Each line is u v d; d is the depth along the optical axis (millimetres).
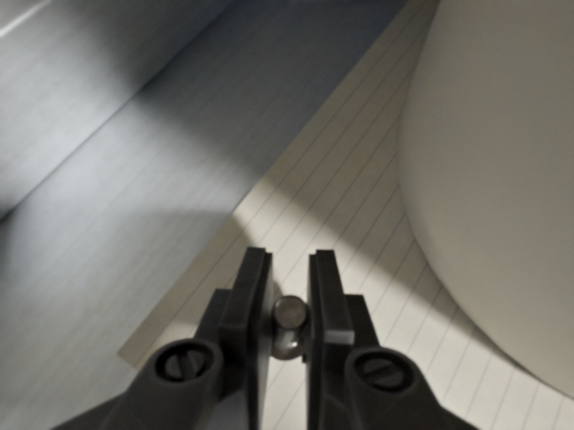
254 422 70
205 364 59
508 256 83
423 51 116
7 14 100
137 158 140
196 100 153
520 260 80
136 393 50
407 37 170
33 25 104
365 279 122
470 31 76
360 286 121
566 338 82
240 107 152
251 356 65
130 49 138
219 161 141
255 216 131
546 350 91
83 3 113
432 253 116
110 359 111
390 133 147
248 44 167
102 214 131
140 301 118
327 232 129
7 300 117
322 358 64
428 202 108
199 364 57
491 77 70
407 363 57
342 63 164
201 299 118
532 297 82
